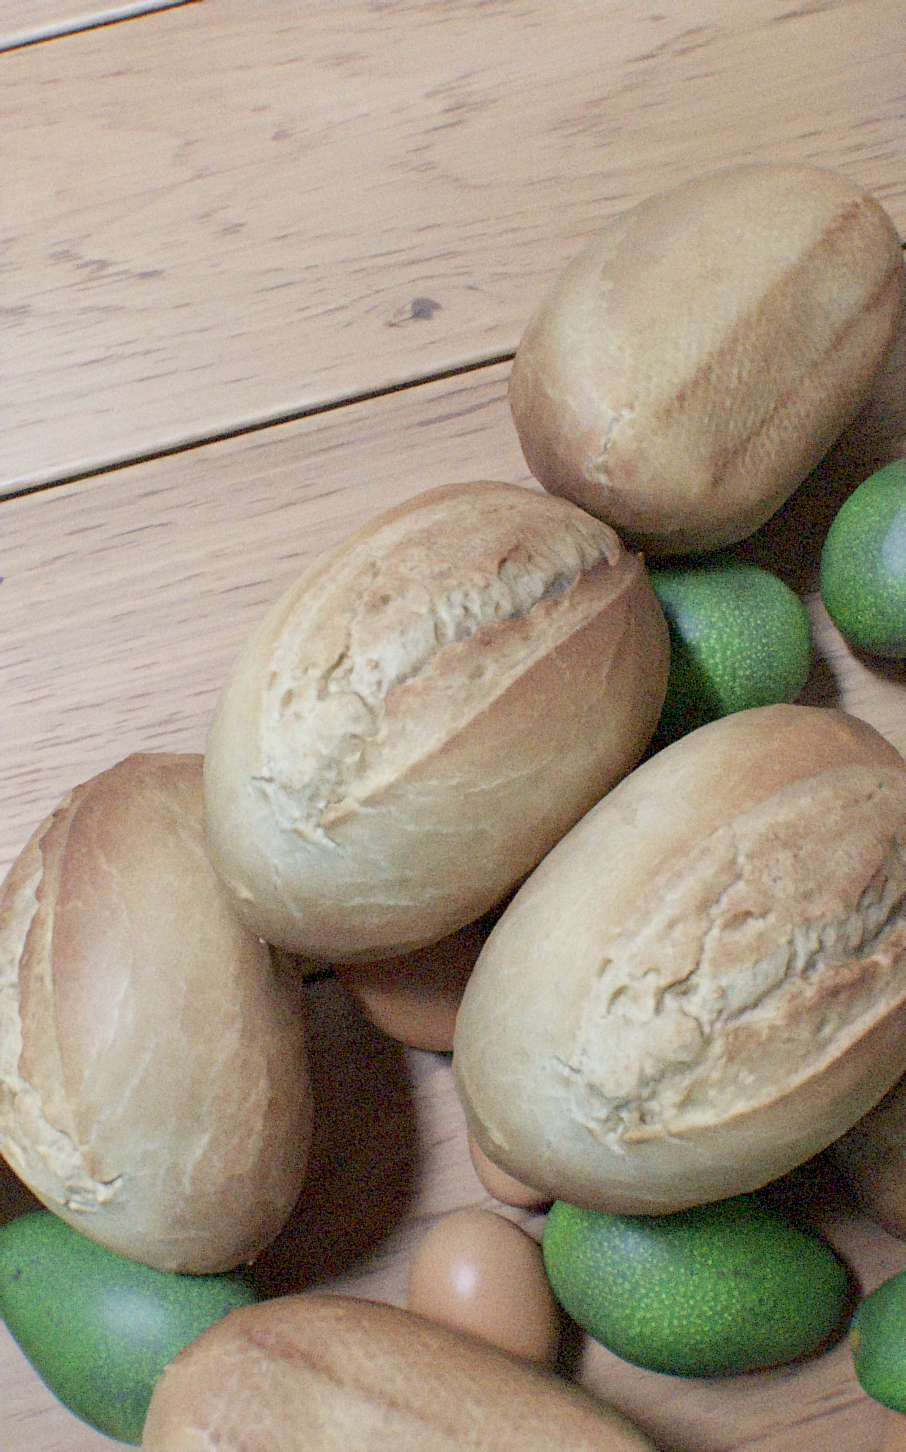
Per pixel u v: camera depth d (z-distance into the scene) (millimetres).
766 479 492
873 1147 466
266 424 578
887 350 527
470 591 416
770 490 494
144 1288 455
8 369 579
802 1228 484
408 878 406
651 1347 455
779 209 504
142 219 593
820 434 508
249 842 413
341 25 611
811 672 552
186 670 552
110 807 455
